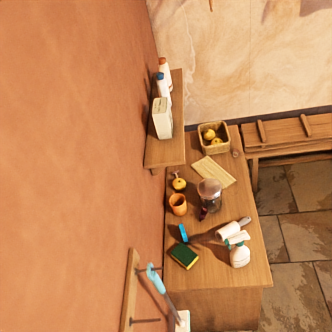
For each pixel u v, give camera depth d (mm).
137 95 1164
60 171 511
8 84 402
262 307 1754
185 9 1656
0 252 352
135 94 1132
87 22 721
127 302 729
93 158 660
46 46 514
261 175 2426
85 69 674
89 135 653
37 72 476
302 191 2243
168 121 1119
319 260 1875
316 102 2091
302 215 2109
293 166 2422
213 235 1296
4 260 357
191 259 1207
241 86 2009
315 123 2031
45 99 490
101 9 841
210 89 2032
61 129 532
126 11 1146
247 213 1337
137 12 1362
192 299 1279
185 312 1197
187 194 1480
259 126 2074
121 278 747
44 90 491
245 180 1467
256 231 1268
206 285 1154
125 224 829
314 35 1746
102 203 681
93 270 594
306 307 1708
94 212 631
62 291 474
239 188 1441
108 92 817
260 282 1121
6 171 378
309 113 2163
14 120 405
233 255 1119
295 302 1736
